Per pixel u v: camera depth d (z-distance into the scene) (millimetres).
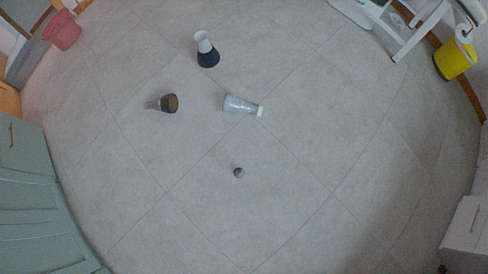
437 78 757
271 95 762
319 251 609
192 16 895
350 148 696
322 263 595
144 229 657
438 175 627
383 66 780
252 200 672
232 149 718
